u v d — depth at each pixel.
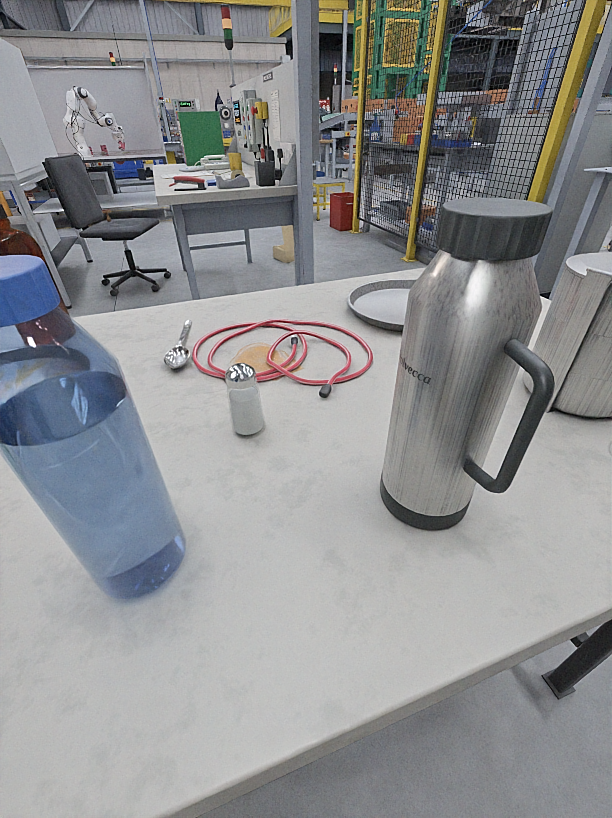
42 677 0.251
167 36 11.778
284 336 0.611
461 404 0.248
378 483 0.379
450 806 0.710
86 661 0.258
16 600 0.293
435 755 0.767
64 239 3.409
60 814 0.201
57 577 0.307
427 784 0.734
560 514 0.345
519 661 0.279
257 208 1.880
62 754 0.220
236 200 1.797
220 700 0.239
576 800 0.713
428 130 2.857
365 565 0.309
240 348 0.613
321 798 0.722
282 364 0.556
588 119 1.851
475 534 0.330
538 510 0.349
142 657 0.260
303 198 1.775
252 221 1.907
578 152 1.936
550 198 2.091
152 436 0.444
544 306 0.720
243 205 1.852
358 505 0.358
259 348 0.610
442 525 0.328
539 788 0.726
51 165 2.431
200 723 0.230
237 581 0.301
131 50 11.724
